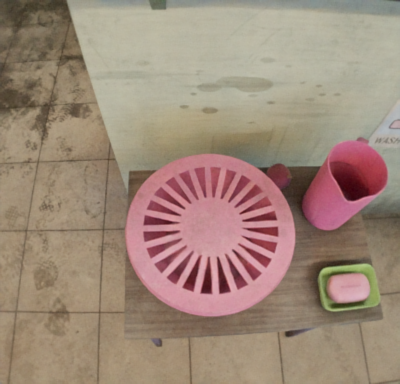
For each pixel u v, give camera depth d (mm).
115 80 690
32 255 1336
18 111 1651
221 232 603
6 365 1146
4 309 1234
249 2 543
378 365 1195
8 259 1322
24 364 1152
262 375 1176
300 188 772
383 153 1004
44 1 2056
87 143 1579
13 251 1338
